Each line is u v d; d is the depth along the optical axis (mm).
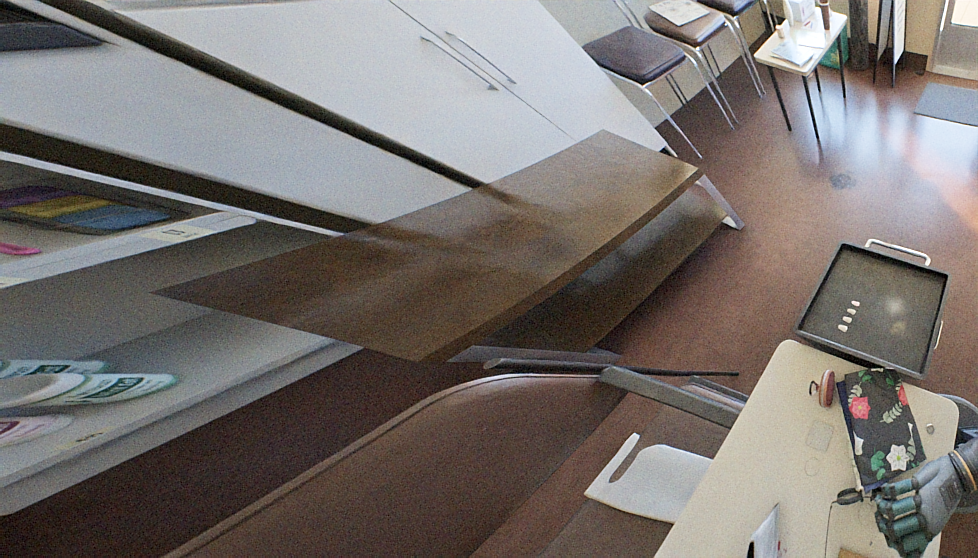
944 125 2188
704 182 1292
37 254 1005
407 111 1157
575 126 1455
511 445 521
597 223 1073
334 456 429
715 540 413
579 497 1045
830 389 453
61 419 1114
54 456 1088
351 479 433
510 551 998
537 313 1192
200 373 1170
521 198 1108
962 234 1665
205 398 1153
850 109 2263
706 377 1228
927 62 2499
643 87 1559
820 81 2432
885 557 406
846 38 2509
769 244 1594
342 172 1133
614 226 1070
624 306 1213
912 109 2282
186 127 1013
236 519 408
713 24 1813
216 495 1103
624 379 584
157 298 1210
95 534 1082
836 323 560
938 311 559
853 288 601
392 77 1132
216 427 1181
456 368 1249
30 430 1095
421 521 485
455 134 1224
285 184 1091
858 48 2383
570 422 577
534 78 1336
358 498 441
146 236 1031
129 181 1038
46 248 1013
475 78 1234
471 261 978
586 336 1149
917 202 1788
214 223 1065
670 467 693
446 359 869
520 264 979
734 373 1191
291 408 1198
